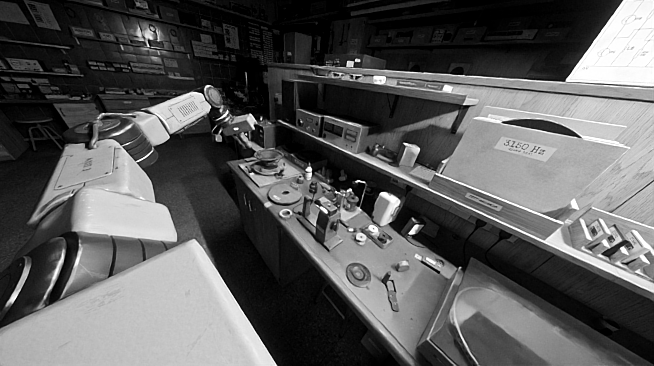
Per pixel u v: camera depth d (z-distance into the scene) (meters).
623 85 0.498
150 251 0.166
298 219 0.884
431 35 2.395
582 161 0.454
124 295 0.083
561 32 1.665
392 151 1.044
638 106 0.493
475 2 2.027
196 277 0.094
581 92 0.547
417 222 0.806
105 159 0.254
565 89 0.567
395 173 0.822
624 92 0.498
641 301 0.580
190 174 2.660
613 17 0.481
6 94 2.298
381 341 0.527
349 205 0.956
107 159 0.254
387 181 1.157
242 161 1.388
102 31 2.832
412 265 0.740
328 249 0.752
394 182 1.084
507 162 0.555
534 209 0.542
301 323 1.216
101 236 0.149
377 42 2.906
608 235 0.471
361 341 1.156
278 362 1.041
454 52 2.443
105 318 0.075
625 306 0.606
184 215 1.946
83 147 0.278
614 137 0.479
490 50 2.195
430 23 2.522
